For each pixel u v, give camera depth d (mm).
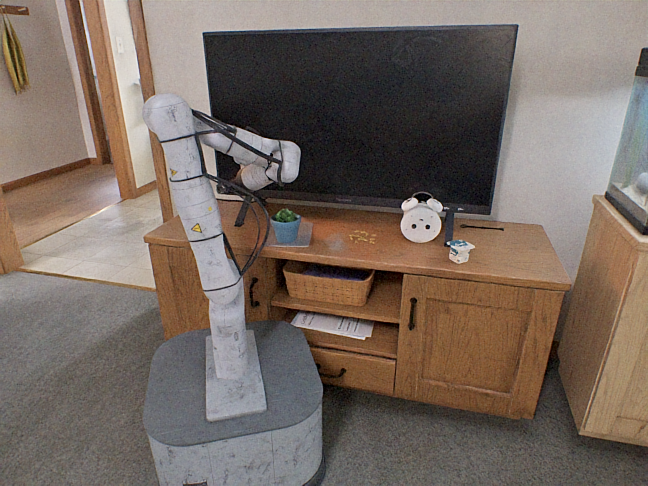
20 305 2137
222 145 1021
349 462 1300
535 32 1332
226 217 1637
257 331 1412
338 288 1428
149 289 2263
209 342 1345
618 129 1371
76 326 1967
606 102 1351
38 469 1285
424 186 1423
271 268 1457
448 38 1239
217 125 987
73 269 2490
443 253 1326
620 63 1302
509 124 1452
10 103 3905
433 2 1375
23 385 1616
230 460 1058
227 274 1056
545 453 1316
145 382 1628
